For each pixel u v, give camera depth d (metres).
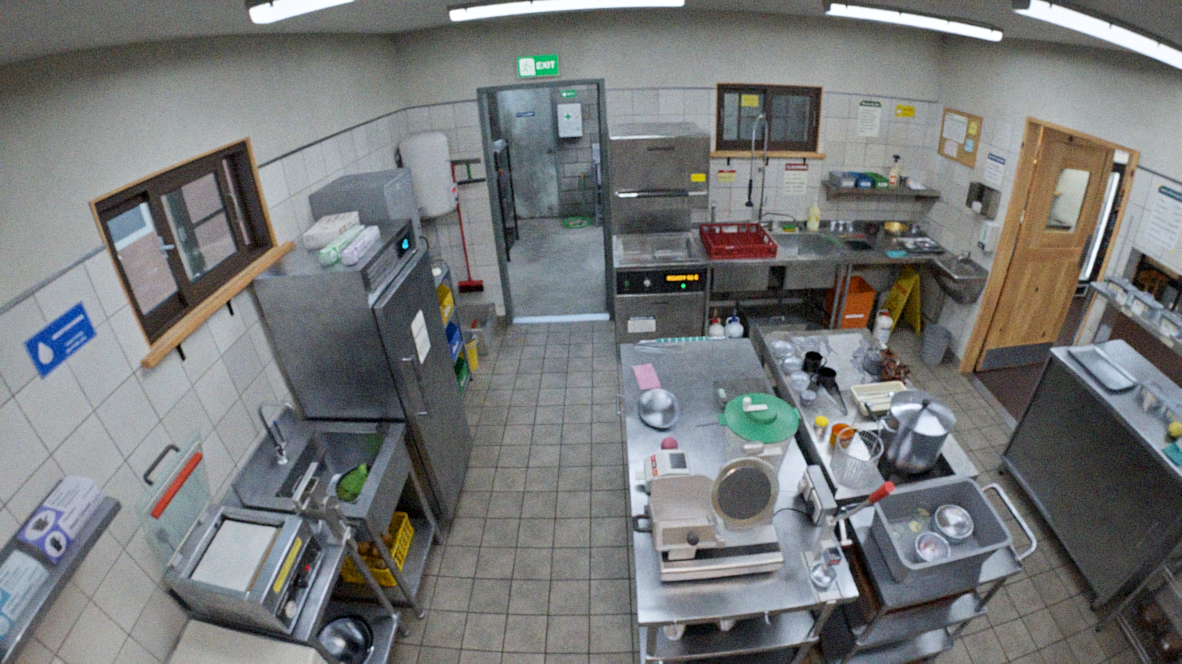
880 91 3.498
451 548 2.483
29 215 0.824
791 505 1.641
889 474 1.697
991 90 2.813
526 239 6.487
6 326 0.756
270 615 1.145
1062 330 3.871
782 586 1.365
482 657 1.940
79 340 0.998
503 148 5.586
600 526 2.598
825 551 1.322
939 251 3.539
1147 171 1.639
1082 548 1.751
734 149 3.804
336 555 1.510
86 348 1.025
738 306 4.377
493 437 3.261
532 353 4.133
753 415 1.728
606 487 2.845
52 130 0.868
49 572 0.662
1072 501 1.878
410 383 2.113
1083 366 1.948
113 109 1.084
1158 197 1.591
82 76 0.940
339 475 2.199
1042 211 2.789
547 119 6.515
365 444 2.118
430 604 2.177
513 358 4.081
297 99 2.168
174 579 1.129
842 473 1.736
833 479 1.643
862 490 1.655
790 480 1.743
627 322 3.714
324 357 1.989
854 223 3.951
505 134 6.610
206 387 1.558
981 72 2.879
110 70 1.043
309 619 1.282
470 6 2.212
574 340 4.279
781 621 1.569
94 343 1.057
